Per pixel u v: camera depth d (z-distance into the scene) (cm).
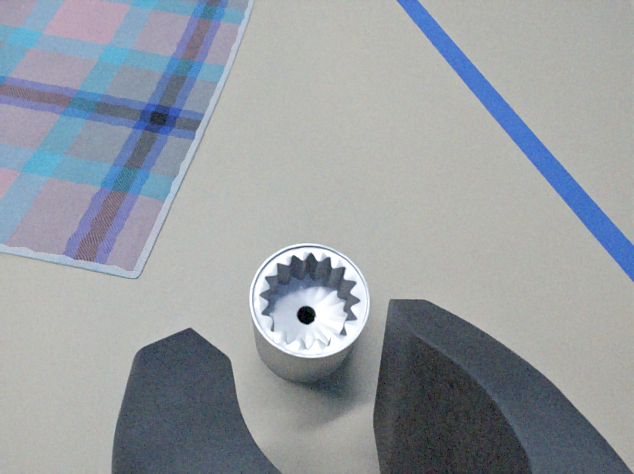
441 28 33.3
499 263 23.3
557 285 22.8
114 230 22.6
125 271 21.4
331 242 23.2
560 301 22.4
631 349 21.3
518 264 23.3
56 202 23.2
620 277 23.3
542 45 33.1
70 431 17.9
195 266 22.0
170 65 29.1
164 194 23.9
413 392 11.7
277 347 15.2
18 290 20.7
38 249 21.7
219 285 21.5
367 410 19.1
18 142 25.0
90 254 21.8
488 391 8.9
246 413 18.7
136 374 10.0
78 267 21.4
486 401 9.0
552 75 31.4
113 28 30.5
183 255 22.2
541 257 23.6
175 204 23.7
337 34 32.1
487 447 9.0
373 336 20.8
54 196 23.3
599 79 31.5
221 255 22.4
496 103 29.5
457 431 10.2
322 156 26.2
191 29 31.1
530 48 32.8
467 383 9.6
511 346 21.0
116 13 31.3
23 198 23.1
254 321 15.6
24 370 19.0
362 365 20.0
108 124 26.1
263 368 19.7
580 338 21.4
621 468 7.3
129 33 30.4
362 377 19.8
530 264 23.4
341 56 30.9
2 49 28.6
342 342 15.5
